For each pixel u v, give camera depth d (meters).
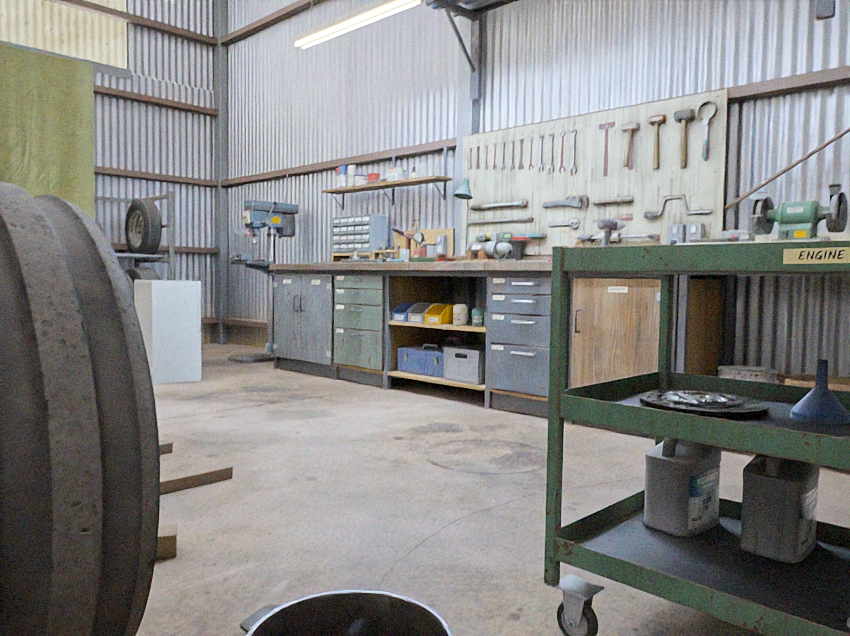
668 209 4.003
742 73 3.819
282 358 5.854
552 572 1.491
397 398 4.522
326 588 1.754
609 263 1.371
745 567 1.448
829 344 3.558
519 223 4.773
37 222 1.090
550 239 4.594
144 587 1.083
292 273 5.664
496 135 4.894
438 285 5.230
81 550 0.964
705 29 3.951
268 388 4.850
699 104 3.855
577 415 1.435
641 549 1.537
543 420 3.883
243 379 5.253
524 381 3.974
